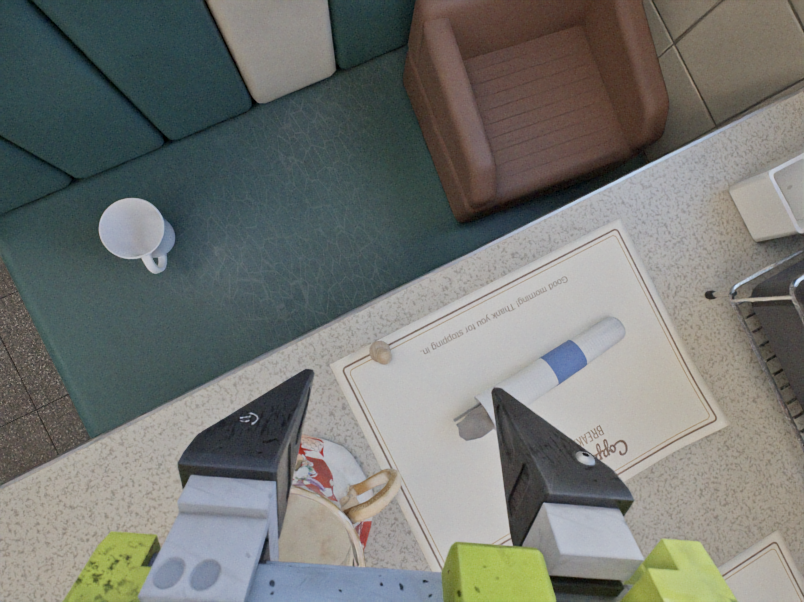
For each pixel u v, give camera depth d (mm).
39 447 1052
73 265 655
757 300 387
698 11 613
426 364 411
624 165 762
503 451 150
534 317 426
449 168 642
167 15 466
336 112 713
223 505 103
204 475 109
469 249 722
